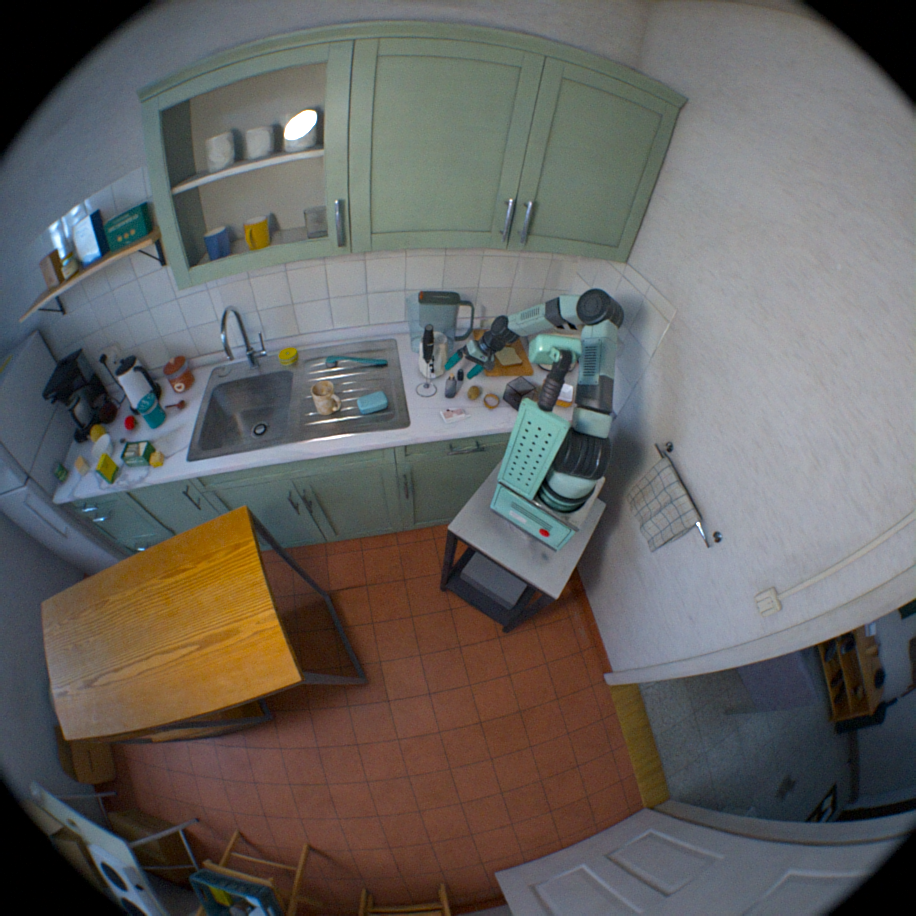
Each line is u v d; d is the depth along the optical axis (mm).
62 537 814
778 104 276
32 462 630
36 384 634
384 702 1413
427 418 1209
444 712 1425
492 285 1390
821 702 1398
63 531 865
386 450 1219
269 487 1205
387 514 1625
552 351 619
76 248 470
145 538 1227
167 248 598
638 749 1351
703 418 922
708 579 951
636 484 1194
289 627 1535
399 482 1410
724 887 289
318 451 1079
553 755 1337
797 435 614
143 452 899
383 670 1502
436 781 1216
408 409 1221
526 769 1289
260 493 1232
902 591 306
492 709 1458
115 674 492
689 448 998
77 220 430
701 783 1194
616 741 1384
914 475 304
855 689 1181
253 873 642
